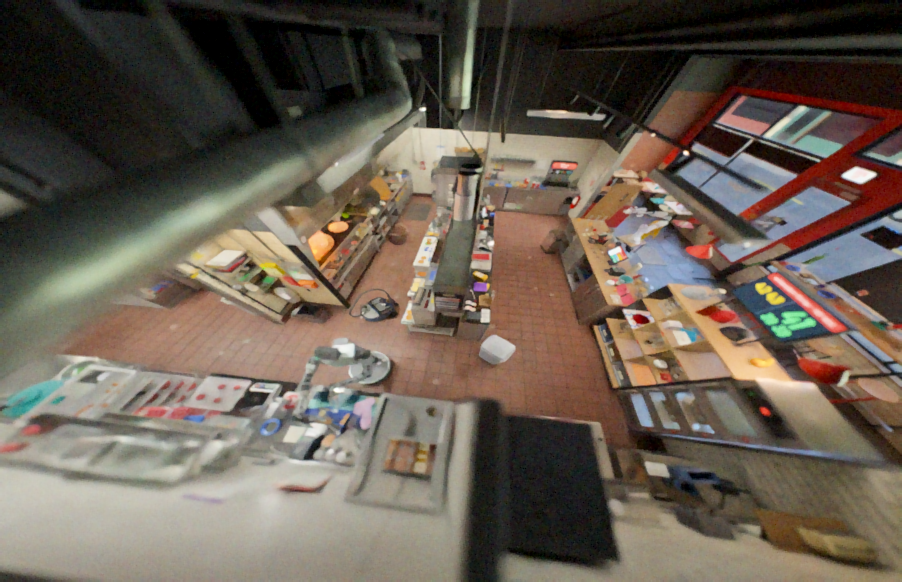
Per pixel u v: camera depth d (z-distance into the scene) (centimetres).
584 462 115.3
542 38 382.2
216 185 65.9
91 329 350.3
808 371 149.6
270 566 73.9
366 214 457.7
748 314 383.0
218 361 321.7
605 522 100.7
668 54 350.2
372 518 110.7
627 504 147.7
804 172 389.3
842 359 320.3
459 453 122.0
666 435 275.7
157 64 183.1
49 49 107.2
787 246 394.8
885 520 127.3
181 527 87.5
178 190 58.9
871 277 312.4
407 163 608.7
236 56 214.0
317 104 357.3
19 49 110.0
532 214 644.3
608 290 331.0
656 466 189.2
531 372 324.9
